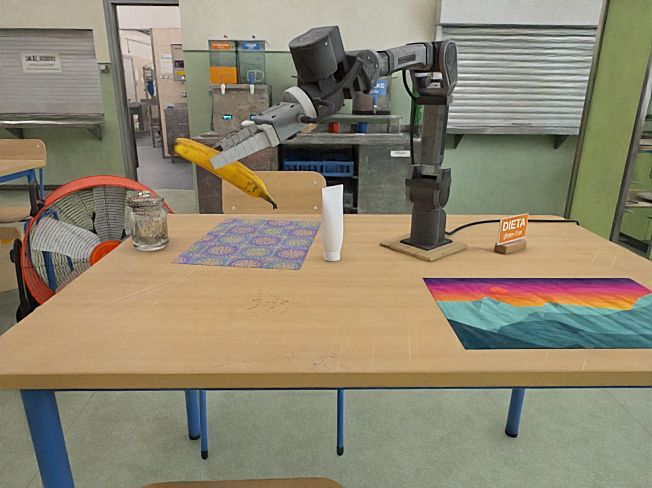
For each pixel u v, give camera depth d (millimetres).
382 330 678
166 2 4689
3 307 2394
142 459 1407
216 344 636
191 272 892
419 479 1342
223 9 3300
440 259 974
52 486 677
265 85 3040
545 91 3512
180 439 1490
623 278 877
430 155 971
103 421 1569
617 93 1953
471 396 1715
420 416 1606
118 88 4937
